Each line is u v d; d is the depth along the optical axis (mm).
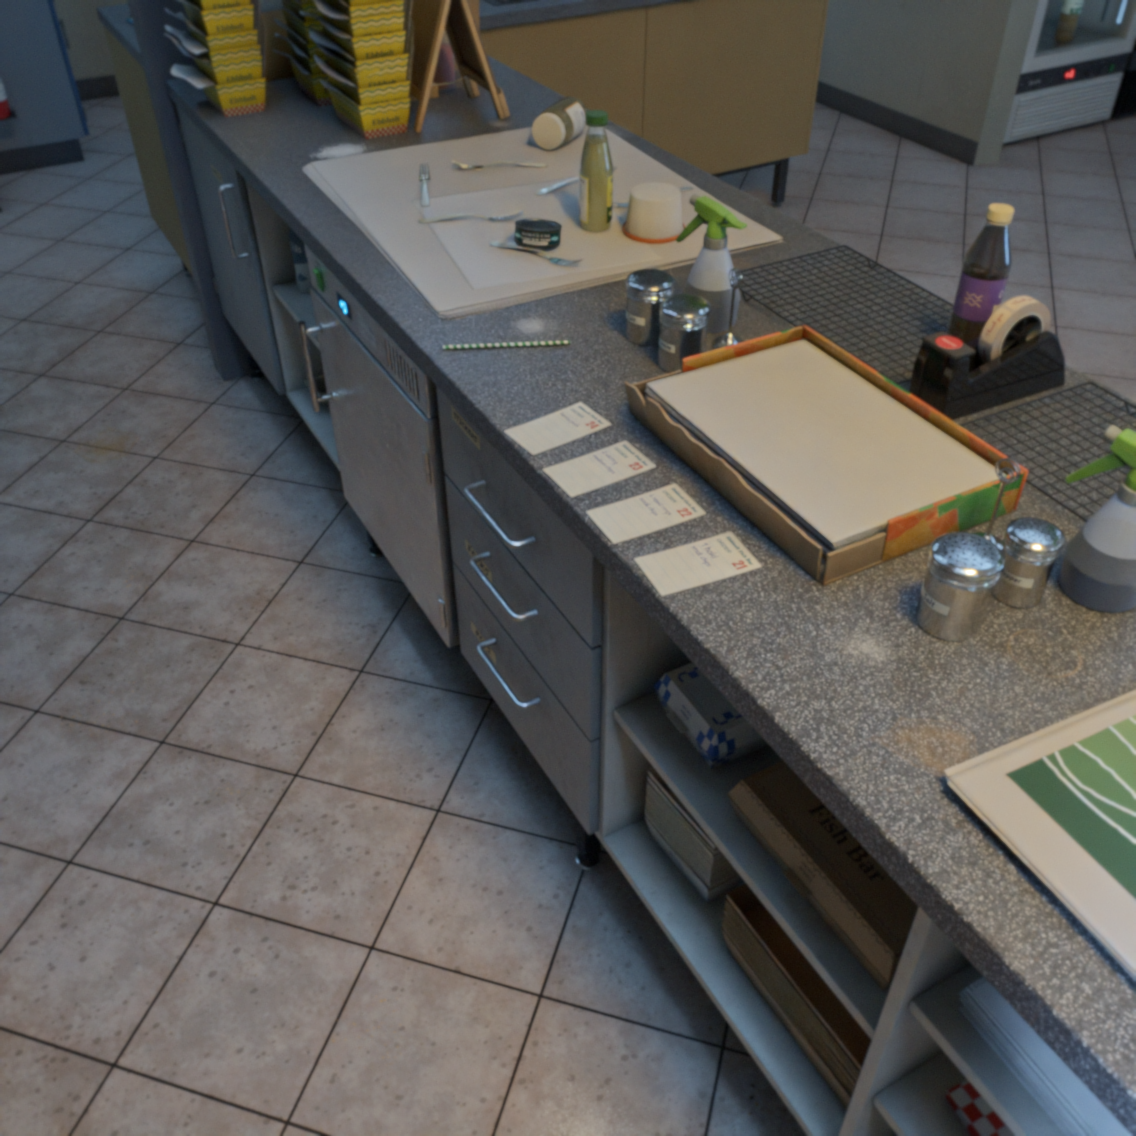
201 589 2599
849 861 1278
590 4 3463
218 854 2015
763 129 4102
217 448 3072
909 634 1179
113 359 3477
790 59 3986
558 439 1481
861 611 1208
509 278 1861
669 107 3850
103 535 2766
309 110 2609
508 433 1492
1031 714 1088
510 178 2228
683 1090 1674
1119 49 4875
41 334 3613
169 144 2906
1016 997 883
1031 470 1417
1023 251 4059
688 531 1323
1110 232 4188
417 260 1921
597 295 1824
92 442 3101
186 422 3180
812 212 4366
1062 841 949
